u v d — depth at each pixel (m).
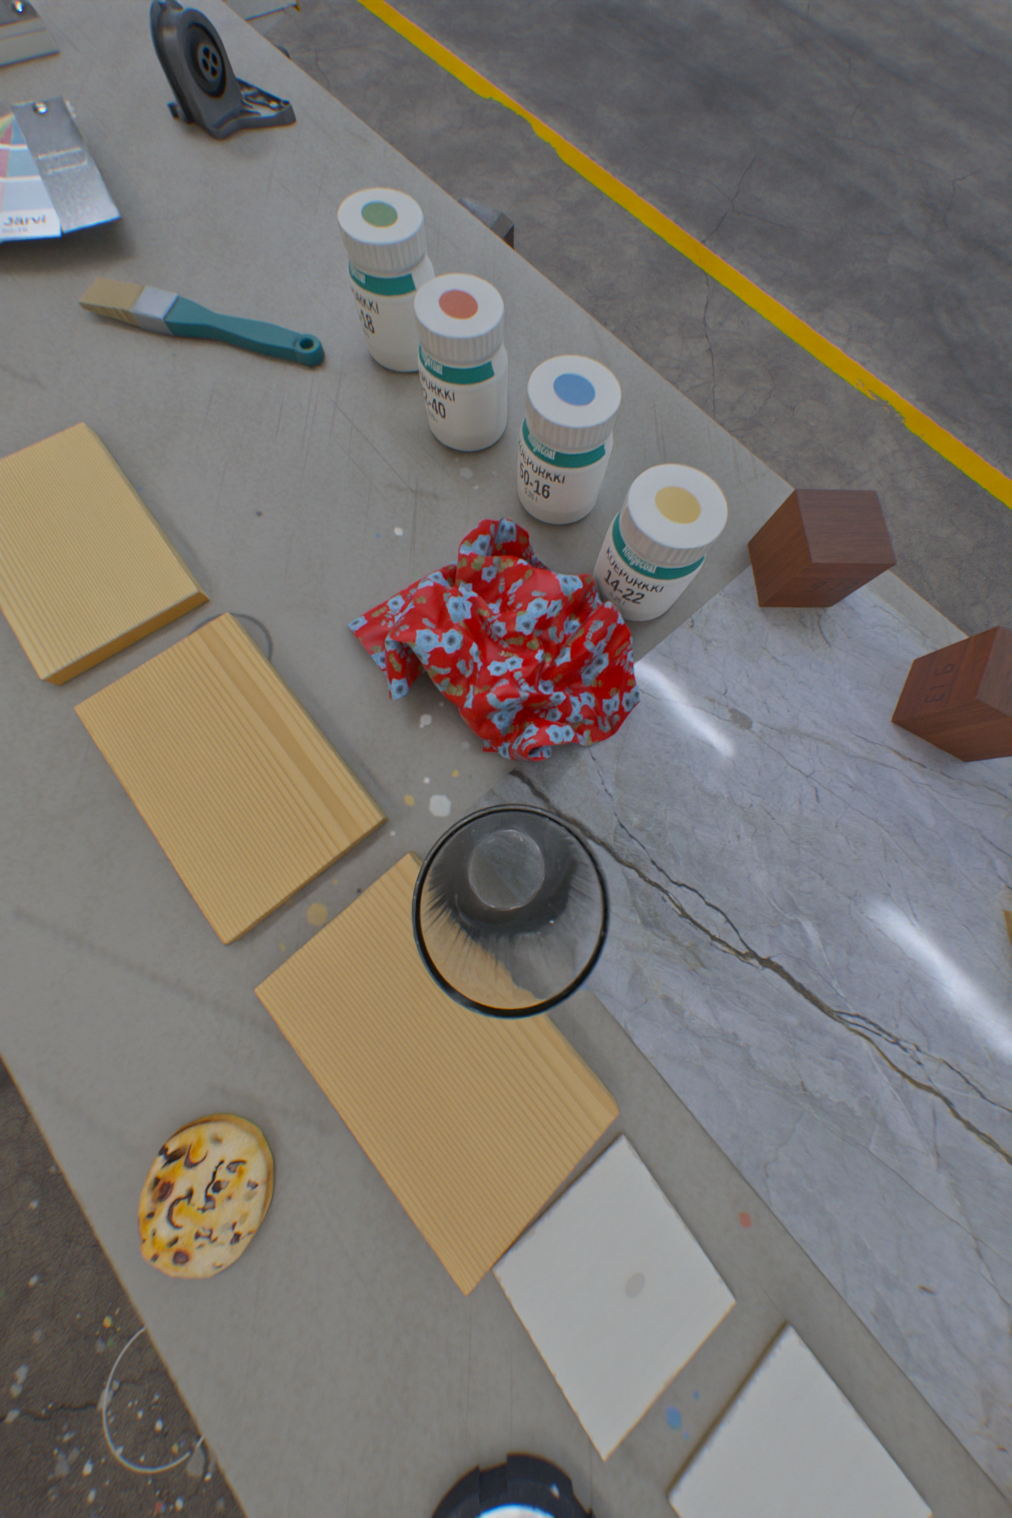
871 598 0.367
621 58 2.274
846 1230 0.253
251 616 0.335
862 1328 0.242
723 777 0.320
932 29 2.521
